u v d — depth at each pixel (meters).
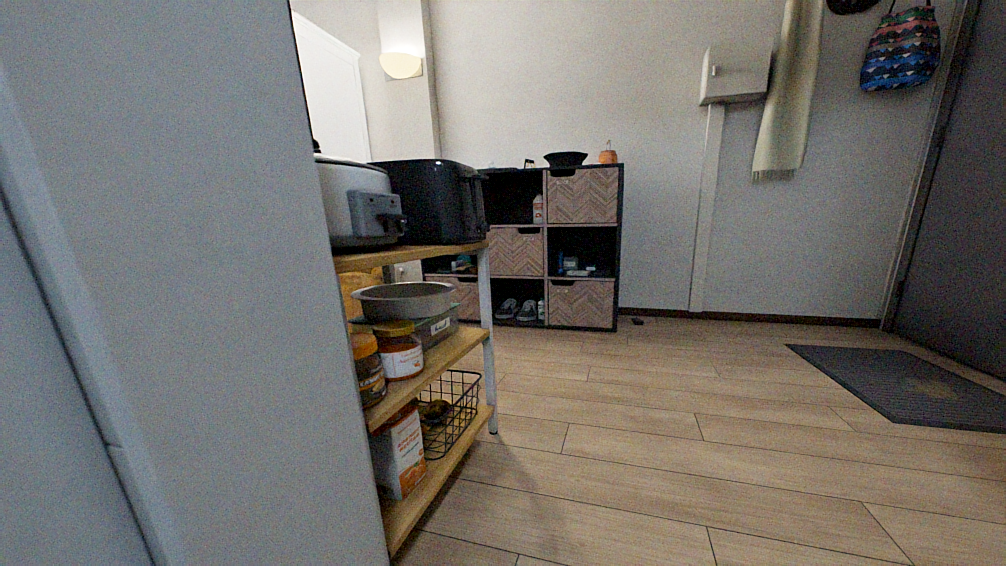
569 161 1.522
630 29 1.562
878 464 0.717
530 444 0.799
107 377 0.180
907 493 0.641
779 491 0.650
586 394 1.029
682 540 0.553
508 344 1.467
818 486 0.661
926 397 0.972
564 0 1.598
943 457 0.736
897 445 0.777
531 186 1.841
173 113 0.195
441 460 0.625
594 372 1.180
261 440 0.252
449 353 0.619
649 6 1.522
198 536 0.216
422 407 0.808
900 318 1.484
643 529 0.574
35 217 0.160
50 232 0.160
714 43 1.497
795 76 1.413
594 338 1.528
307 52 1.620
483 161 1.891
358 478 0.350
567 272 1.628
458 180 0.572
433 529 0.579
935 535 0.555
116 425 0.190
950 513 0.596
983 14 1.191
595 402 0.982
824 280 1.622
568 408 0.952
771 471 0.702
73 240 0.162
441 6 1.741
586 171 1.437
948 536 0.553
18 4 0.144
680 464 0.726
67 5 0.157
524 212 1.887
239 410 0.236
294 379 0.276
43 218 0.159
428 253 0.507
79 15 0.160
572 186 1.467
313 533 0.300
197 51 0.204
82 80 0.162
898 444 0.780
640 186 1.721
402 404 0.463
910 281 1.441
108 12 0.169
